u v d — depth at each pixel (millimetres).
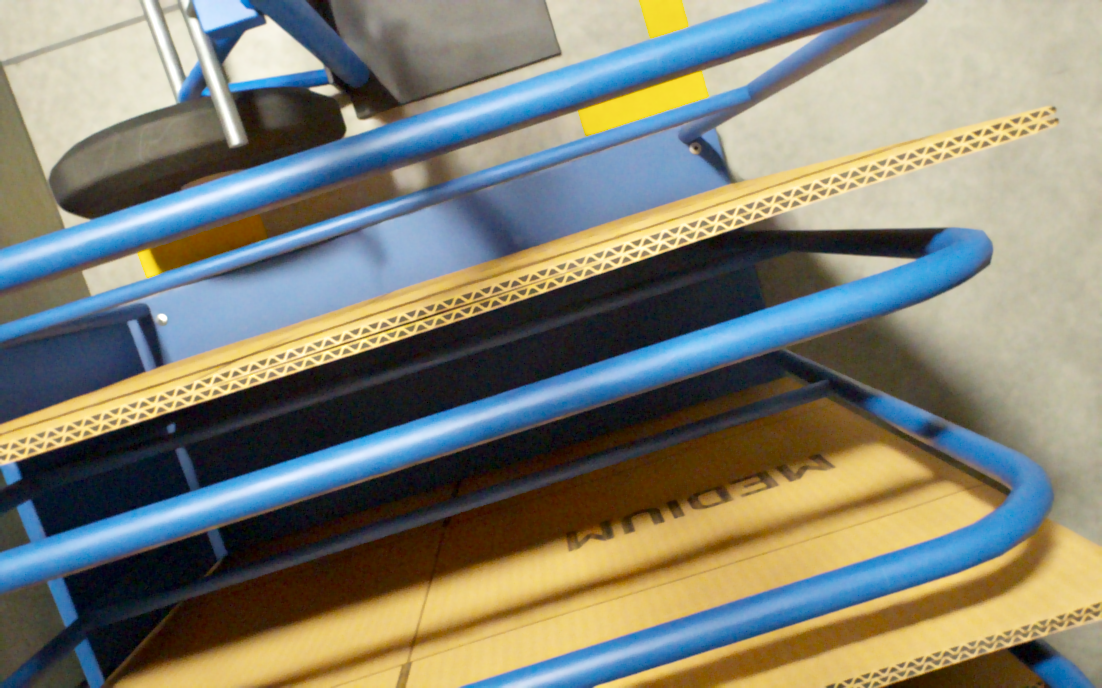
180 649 698
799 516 575
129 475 826
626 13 927
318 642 619
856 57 938
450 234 912
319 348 363
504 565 653
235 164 775
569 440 943
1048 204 963
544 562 635
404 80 924
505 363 931
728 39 325
